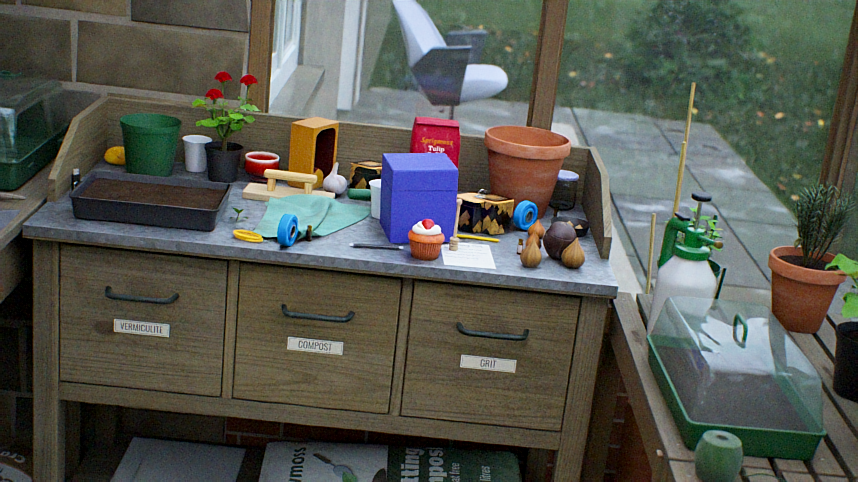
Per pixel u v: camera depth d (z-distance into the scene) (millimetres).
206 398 2590
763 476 1915
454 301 2504
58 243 2484
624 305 2581
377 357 2548
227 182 2851
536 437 2601
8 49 2941
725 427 1945
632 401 2285
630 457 2990
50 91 2970
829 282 2465
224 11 2898
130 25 2922
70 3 2905
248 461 3150
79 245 2488
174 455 3130
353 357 2549
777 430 1949
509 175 2764
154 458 3105
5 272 2467
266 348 2547
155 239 2442
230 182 2856
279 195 2749
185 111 2943
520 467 3258
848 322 2281
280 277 2496
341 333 2532
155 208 2487
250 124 2950
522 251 2501
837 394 2249
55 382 2582
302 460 2987
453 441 3239
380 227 2655
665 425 2052
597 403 2709
